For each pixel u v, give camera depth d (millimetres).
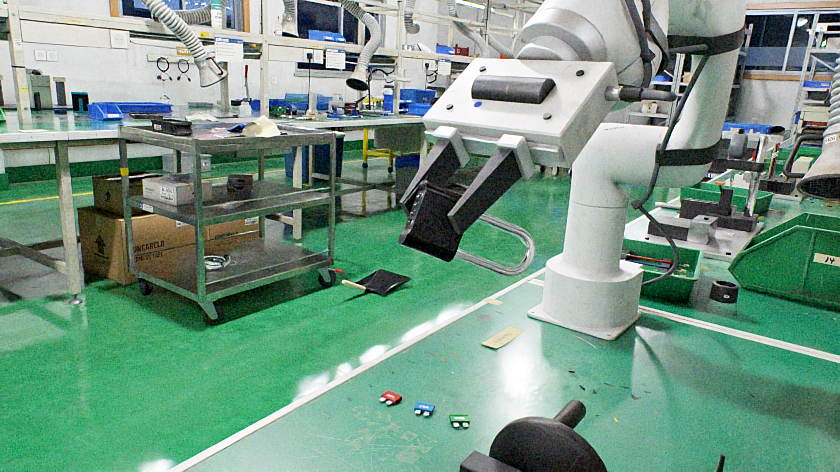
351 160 7865
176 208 2691
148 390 2166
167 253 3300
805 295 1027
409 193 449
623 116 9765
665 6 590
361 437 579
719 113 736
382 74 9132
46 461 1773
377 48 4549
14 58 2762
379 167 7426
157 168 6416
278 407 2098
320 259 3198
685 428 628
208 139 2494
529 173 447
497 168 429
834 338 884
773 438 621
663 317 923
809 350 837
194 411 2051
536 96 451
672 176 788
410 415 620
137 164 6230
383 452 558
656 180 802
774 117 8601
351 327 2776
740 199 1712
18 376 2221
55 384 2178
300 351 2516
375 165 7565
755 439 617
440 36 10124
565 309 857
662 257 1170
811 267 1015
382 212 5069
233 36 3640
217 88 6834
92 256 3264
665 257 1168
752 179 1468
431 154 469
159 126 2766
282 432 580
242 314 2854
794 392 718
